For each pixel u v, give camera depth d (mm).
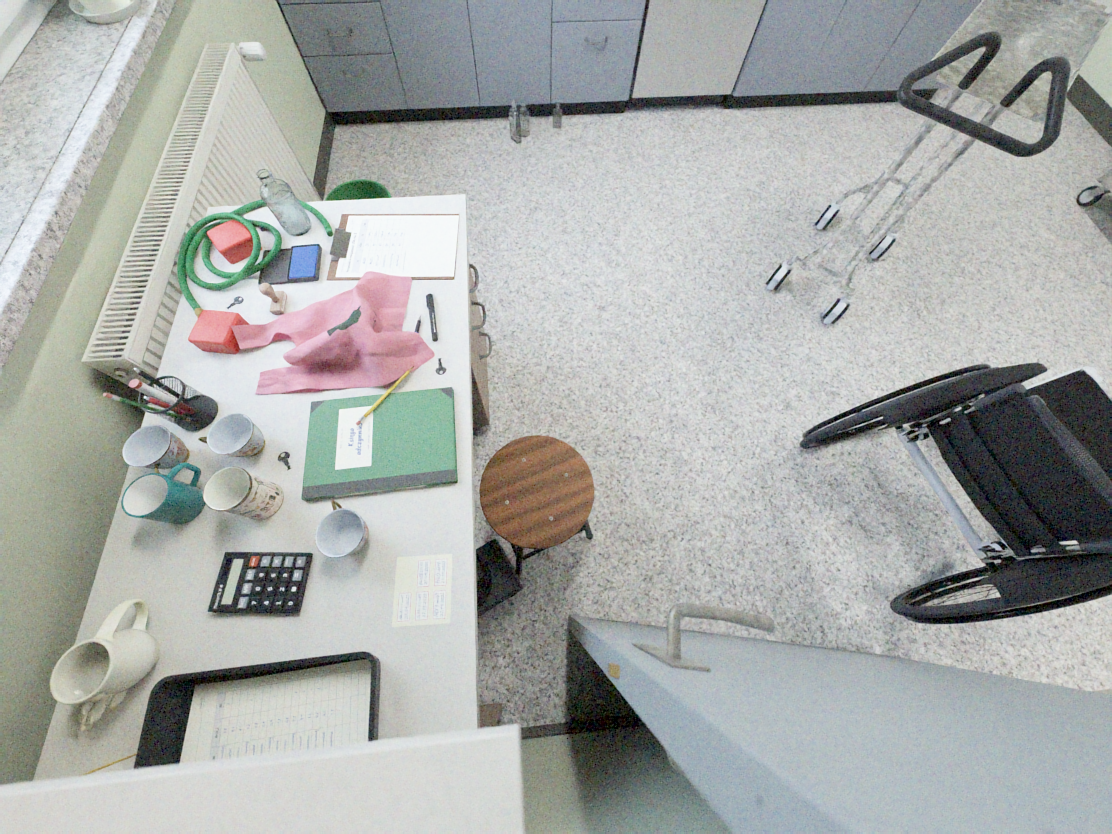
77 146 931
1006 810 155
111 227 1031
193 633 740
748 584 1502
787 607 1475
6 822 274
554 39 2111
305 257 1058
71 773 661
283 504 831
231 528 811
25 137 939
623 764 991
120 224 1055
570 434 1713
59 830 273
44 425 855
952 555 1555
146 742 633
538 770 1005
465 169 2310
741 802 190
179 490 768
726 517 1594
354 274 1053
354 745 305
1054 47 1255
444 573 785
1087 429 1194
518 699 1353
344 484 833
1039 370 1146
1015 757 236
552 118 2495
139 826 274
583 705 1350
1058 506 971
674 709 291
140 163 1127
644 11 2096
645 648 548
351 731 685
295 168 1703
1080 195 2274
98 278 989
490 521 1113
